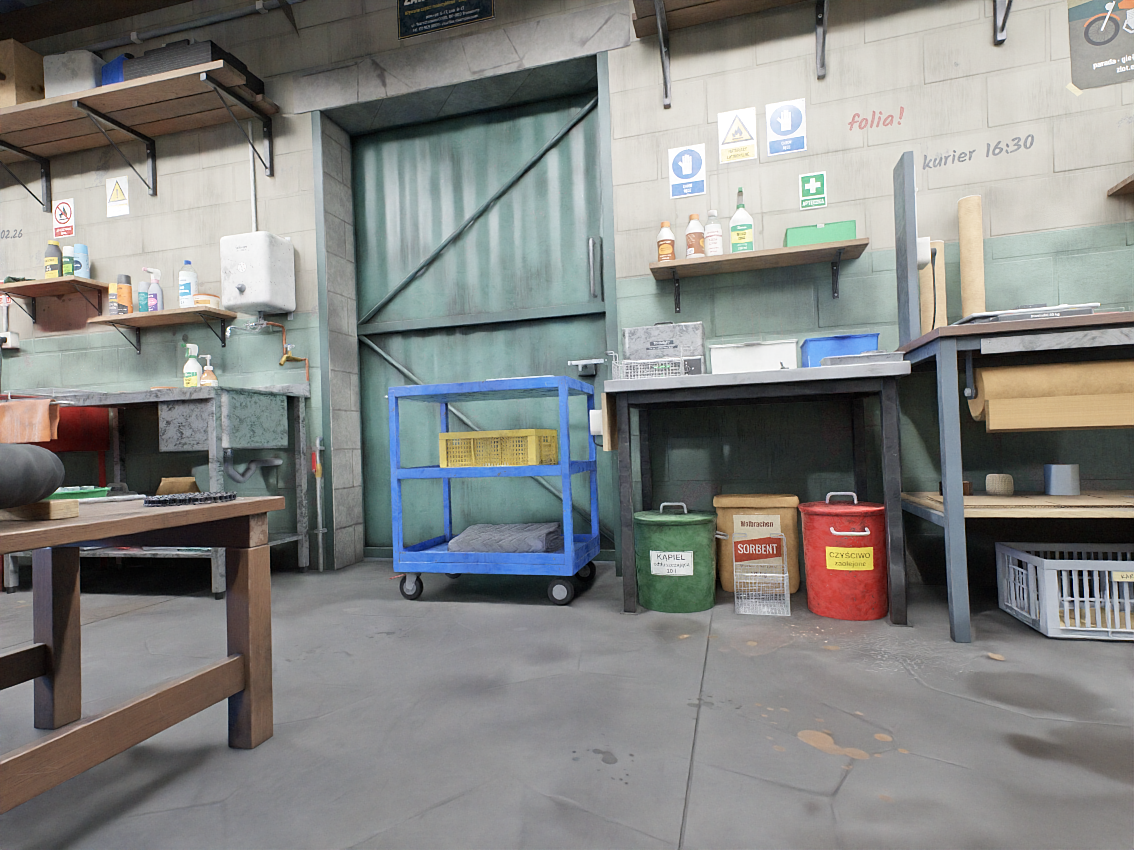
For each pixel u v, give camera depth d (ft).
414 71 9.708
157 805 3.506
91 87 10.223
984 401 5.787
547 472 7.288
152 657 6.071
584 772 3.644
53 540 2.913
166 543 4.310
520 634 6.300
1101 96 7.338
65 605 4.639
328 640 6.357
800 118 8.193
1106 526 7.289
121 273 11.272
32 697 5.199
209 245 10.770
